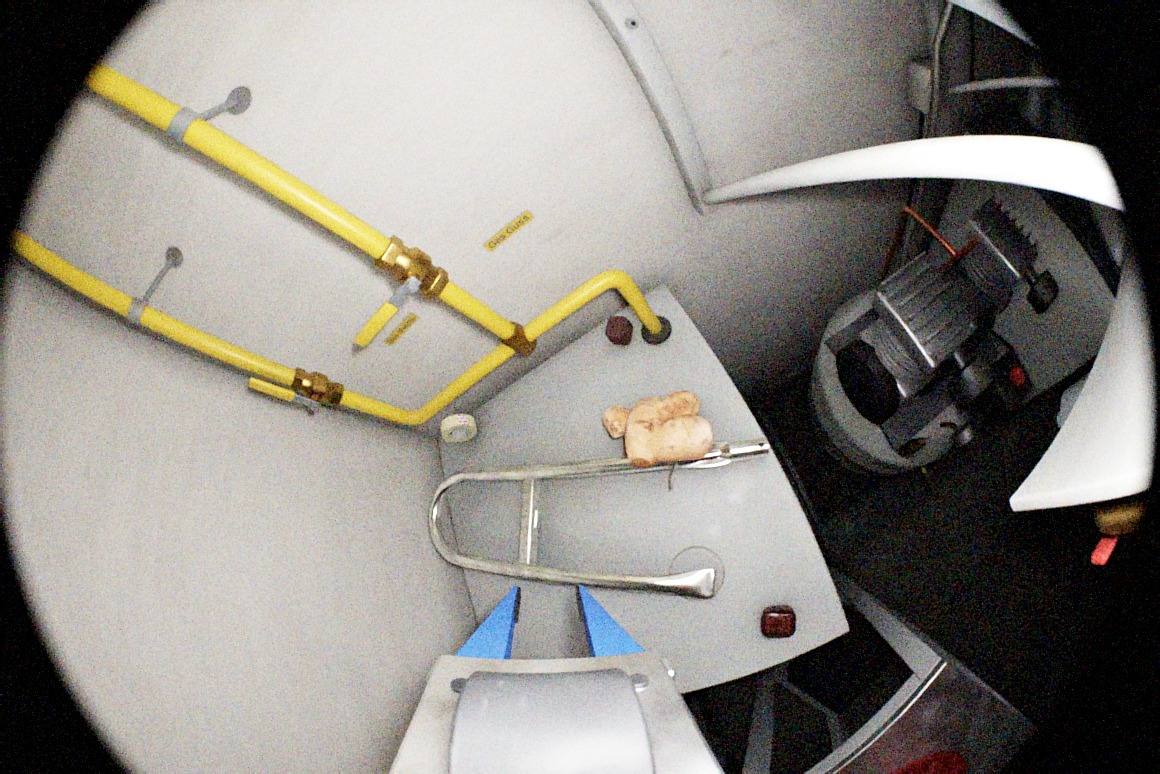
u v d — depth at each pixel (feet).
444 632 1.296
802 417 2.836
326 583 0.979
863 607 1.389
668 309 1.340
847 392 1.354
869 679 1.425
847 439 1.715
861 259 1.786
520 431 1.547
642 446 1.028
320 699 0.639
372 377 1.398
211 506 0.700
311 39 0.300
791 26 0.475
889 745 0.366
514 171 0.875
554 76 0.641
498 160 0.827
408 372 1.463
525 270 1.224
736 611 0.872
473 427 1.617
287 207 0.656
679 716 0.190
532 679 0.188
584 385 1.442
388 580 1.235
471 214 0.955
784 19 0.455
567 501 1.317
